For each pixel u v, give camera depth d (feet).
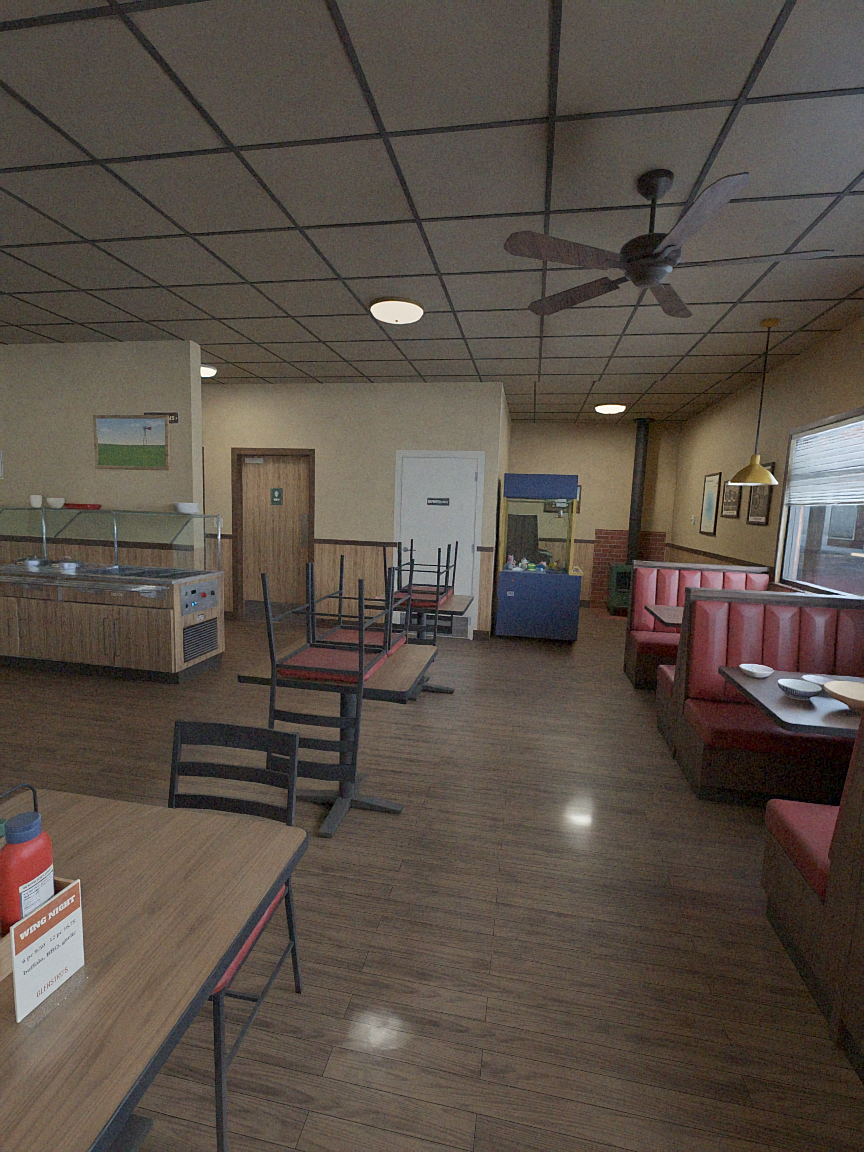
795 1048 5.067
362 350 15.887
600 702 14.168
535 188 7.615
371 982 5.609
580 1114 4.447
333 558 21.120
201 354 16.948
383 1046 4.949
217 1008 3.935
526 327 13.394
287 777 5.129
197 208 8.451
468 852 7.788
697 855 7.905
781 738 8.820
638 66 5.482
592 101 5.969
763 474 12.452
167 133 6.739
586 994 5.558
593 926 6.476
